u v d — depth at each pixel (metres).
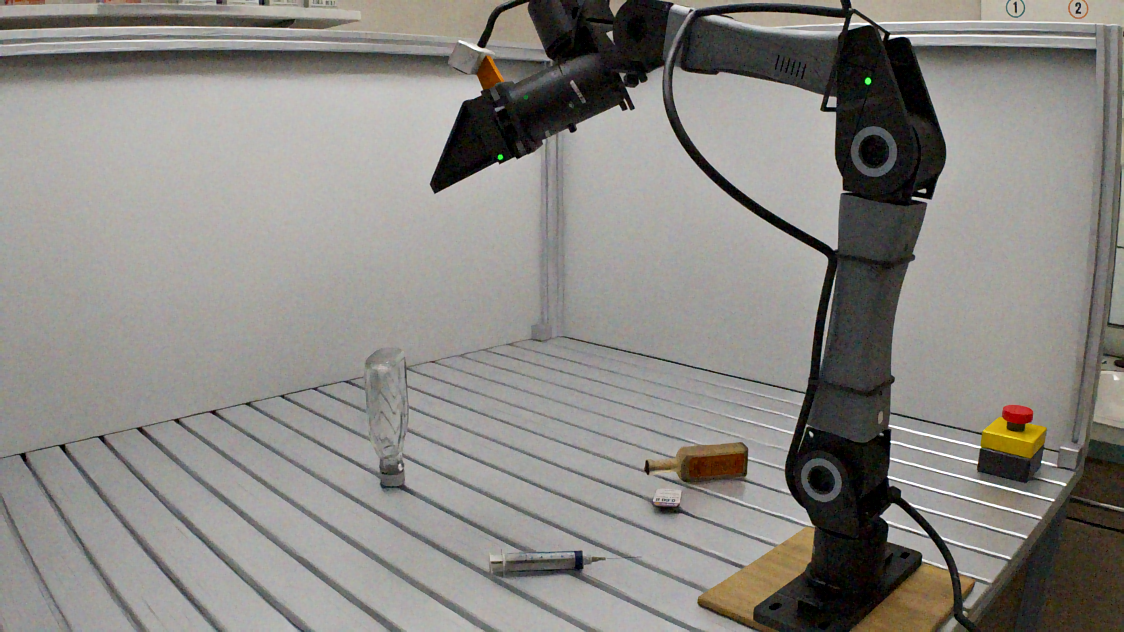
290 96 1.239
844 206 0.637
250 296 1.247
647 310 1.525
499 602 0.728
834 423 0.671
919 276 1.150
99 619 0.661
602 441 1.120
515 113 0.788
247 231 1.227
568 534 0.858
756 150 1.312
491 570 0.771
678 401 1.282
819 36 0.624
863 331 0.643
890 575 0.717
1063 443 0.987
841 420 0.667
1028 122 0.999
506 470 1.027
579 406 1.265
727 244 1.380
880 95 0.589
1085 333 0.960
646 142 1.466
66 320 1.052
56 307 1.039
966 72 1.049
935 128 0.627
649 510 0.912
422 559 0.803
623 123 1.496
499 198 1.560
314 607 0.710
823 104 0.620
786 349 1.329
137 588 0.719
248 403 1.356
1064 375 1.014
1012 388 1.071
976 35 1.002
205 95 1.144
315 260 1.316
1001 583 0.753
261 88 1.203
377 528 0.866
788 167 1.276
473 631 0.682
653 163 1.463
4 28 1.275
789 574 0.749
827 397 0.673
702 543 0.834
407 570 0.781
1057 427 1.029
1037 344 1.037
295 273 1.295
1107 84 0.894
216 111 1.160
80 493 0.915
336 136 1.307
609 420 1.201
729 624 0.687
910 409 1.189
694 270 1.437
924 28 1.051
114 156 1.066
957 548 0.794
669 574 0.780
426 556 0.809
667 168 1.443
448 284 1.509
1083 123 0.945
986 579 0.729
